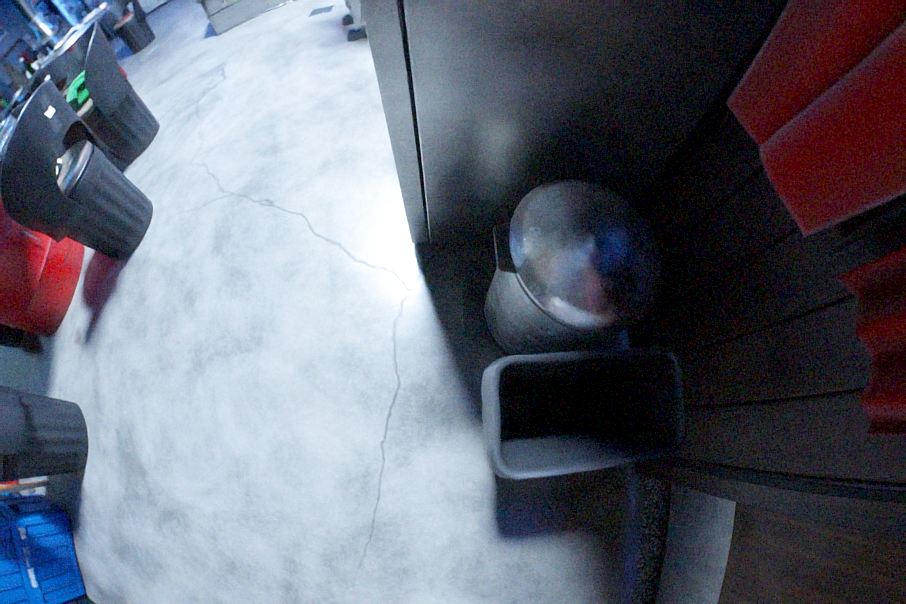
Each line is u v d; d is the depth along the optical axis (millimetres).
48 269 759
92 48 499
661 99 309
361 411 741
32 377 853
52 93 342
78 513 688
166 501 703
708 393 430
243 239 879
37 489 711
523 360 369
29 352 890
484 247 816
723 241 378
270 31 1255
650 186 568
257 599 626
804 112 88
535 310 441
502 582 618
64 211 548
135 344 830
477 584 621
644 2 179
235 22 1328
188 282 862
